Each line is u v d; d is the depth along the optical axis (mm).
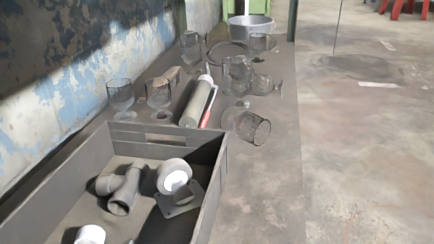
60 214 590
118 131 739
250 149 816
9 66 697
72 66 915
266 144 834
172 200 619
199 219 461
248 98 1083
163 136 885
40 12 775
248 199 657
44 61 802
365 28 2681
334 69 1843
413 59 1958
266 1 2908
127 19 1222
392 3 3703
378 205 890
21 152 750
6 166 709
